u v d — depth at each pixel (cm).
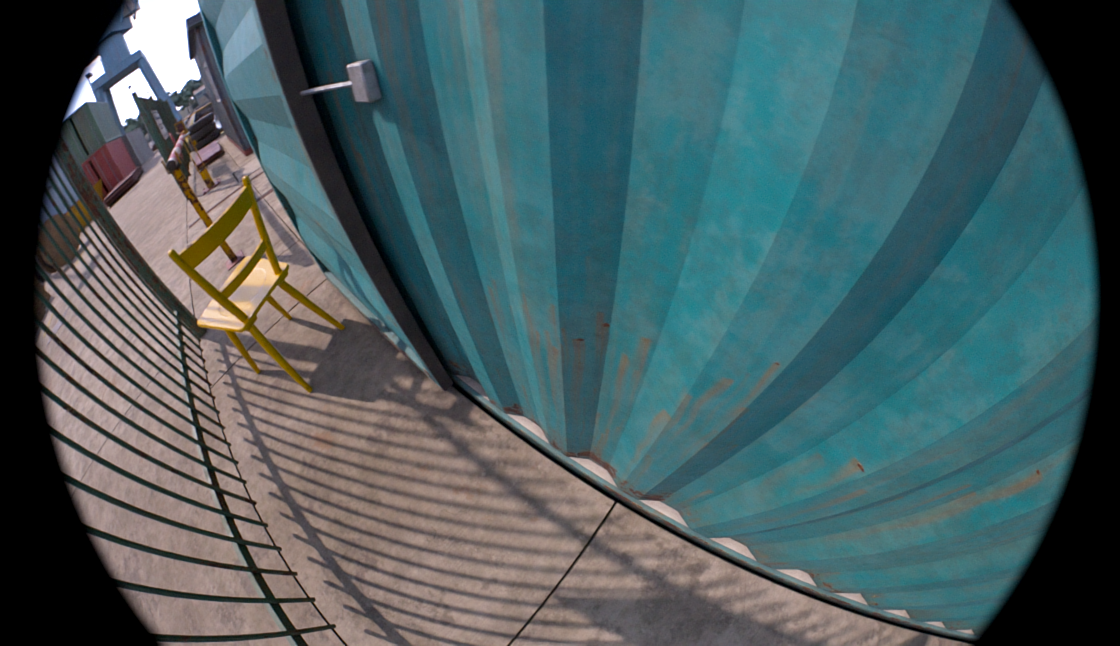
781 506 46.4
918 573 34.5
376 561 82.3
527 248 41.5
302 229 131.7
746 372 32.3
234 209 77.5
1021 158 7.5
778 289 24.1
